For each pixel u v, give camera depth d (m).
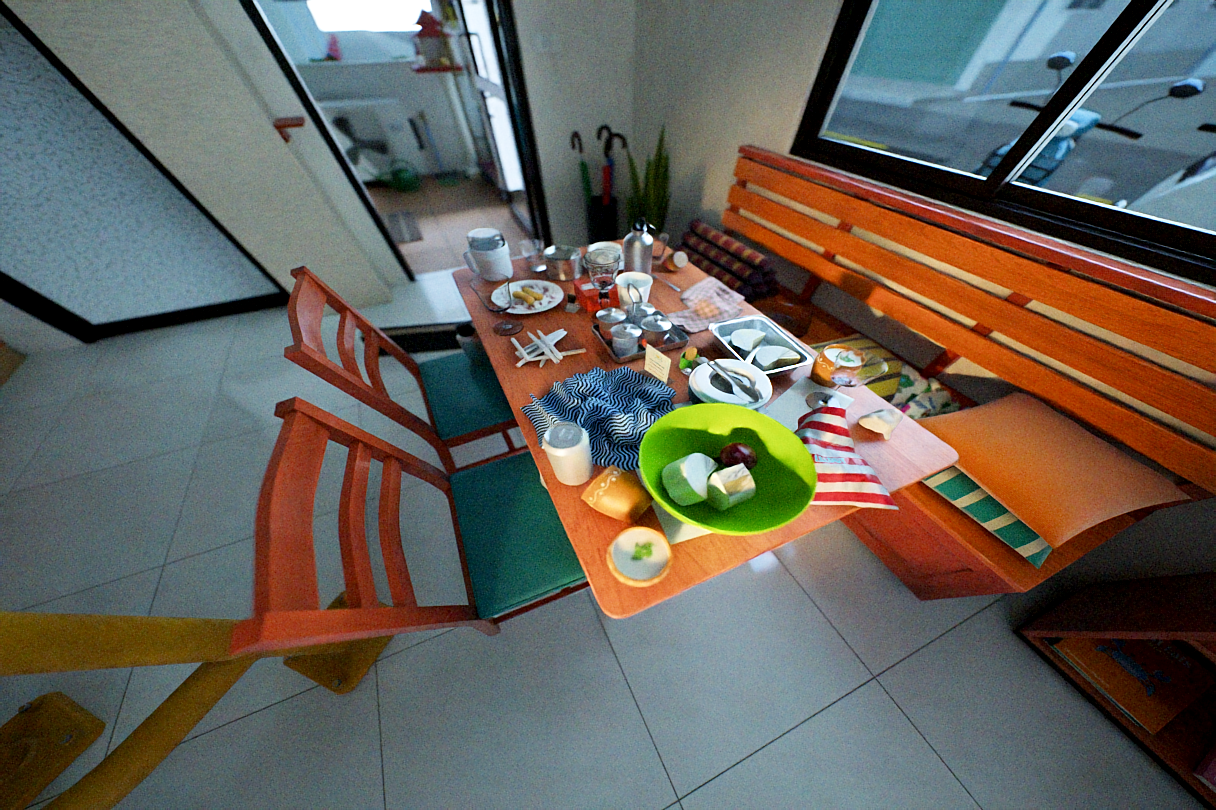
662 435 0.622
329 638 0.438
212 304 2.114
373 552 1.232
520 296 1.005
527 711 0.950
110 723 0.938
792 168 1.321
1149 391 0.802
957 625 1.079
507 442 1.326
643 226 0.889
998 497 0.784
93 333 2.001
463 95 3.679
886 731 0.921
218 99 1.381
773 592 1.141
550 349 0.844
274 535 0.445
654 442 0.610
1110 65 0.746
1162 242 0.777
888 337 1.322
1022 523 0.802
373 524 1.299
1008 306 0.954
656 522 0.585
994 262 0.943
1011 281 0.929
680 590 0.518
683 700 0.964
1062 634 0.910
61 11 1.127
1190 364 0.770
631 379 0.803
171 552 1.235
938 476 0.895
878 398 0.769
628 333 0.803
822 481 0.604
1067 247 0.841
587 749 0.901
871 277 1.288
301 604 0.427
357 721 0.939
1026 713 0.943
